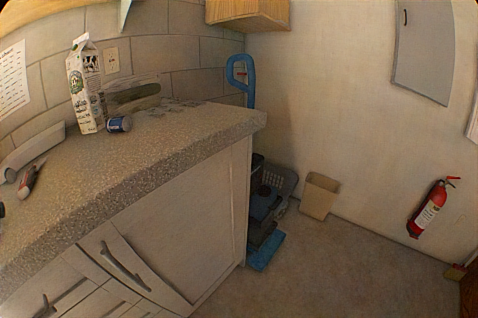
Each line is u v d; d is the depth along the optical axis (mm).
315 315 636
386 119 729
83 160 205
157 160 204
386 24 450
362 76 712
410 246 848
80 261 156
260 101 1219
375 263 832
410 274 663
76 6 194
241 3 556
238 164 452
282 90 1072
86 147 247
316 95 948
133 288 263
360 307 610
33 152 210
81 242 158
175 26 605
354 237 1047
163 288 352
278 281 837
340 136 971
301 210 1282
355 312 593
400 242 911
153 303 331
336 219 1210
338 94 858
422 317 344
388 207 915
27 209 98
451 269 432
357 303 637
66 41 256
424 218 615
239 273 886
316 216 1212
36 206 107
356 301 650
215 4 620
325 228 1146
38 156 228
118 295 228
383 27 474
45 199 122
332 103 908
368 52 616
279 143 1295
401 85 530
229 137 312
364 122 830
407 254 808
